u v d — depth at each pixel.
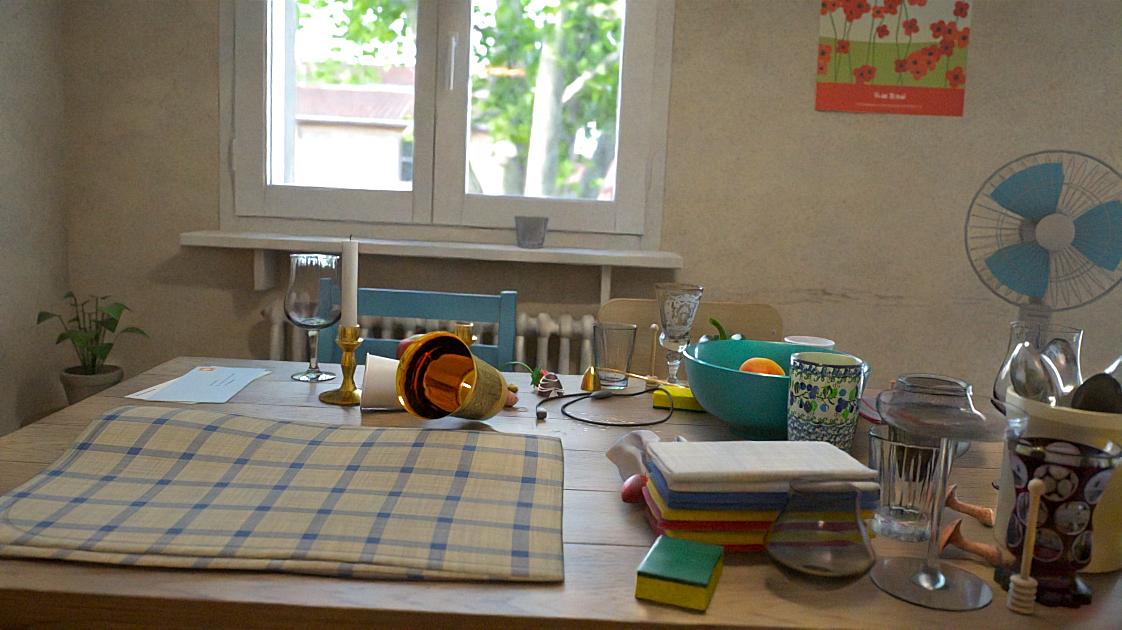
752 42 2.298
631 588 0.722
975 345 2.416
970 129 2.330
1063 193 2.355
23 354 2.198
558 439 1.076
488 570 0.728
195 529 0.774
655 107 2.323
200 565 0.711
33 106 2.187
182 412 1.030
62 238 2.349
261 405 1.220
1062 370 0.882
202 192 2.356
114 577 0.693
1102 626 0.689
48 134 2.259
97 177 2.350
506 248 2.232
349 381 1.273
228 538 0.759
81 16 2.288
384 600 0.681
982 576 0.775
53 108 2.275
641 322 1.863
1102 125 2.328
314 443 0.996
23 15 2.124
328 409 1.217
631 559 0.779
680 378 1.866
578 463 1.038
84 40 2.297
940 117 2.326
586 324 2.289
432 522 0.818
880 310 2.402
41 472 0.890
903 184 2.352
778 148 2.338
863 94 2.311
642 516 0.881
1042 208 2.032
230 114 2.326
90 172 2.348
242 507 0.829
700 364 1.138
